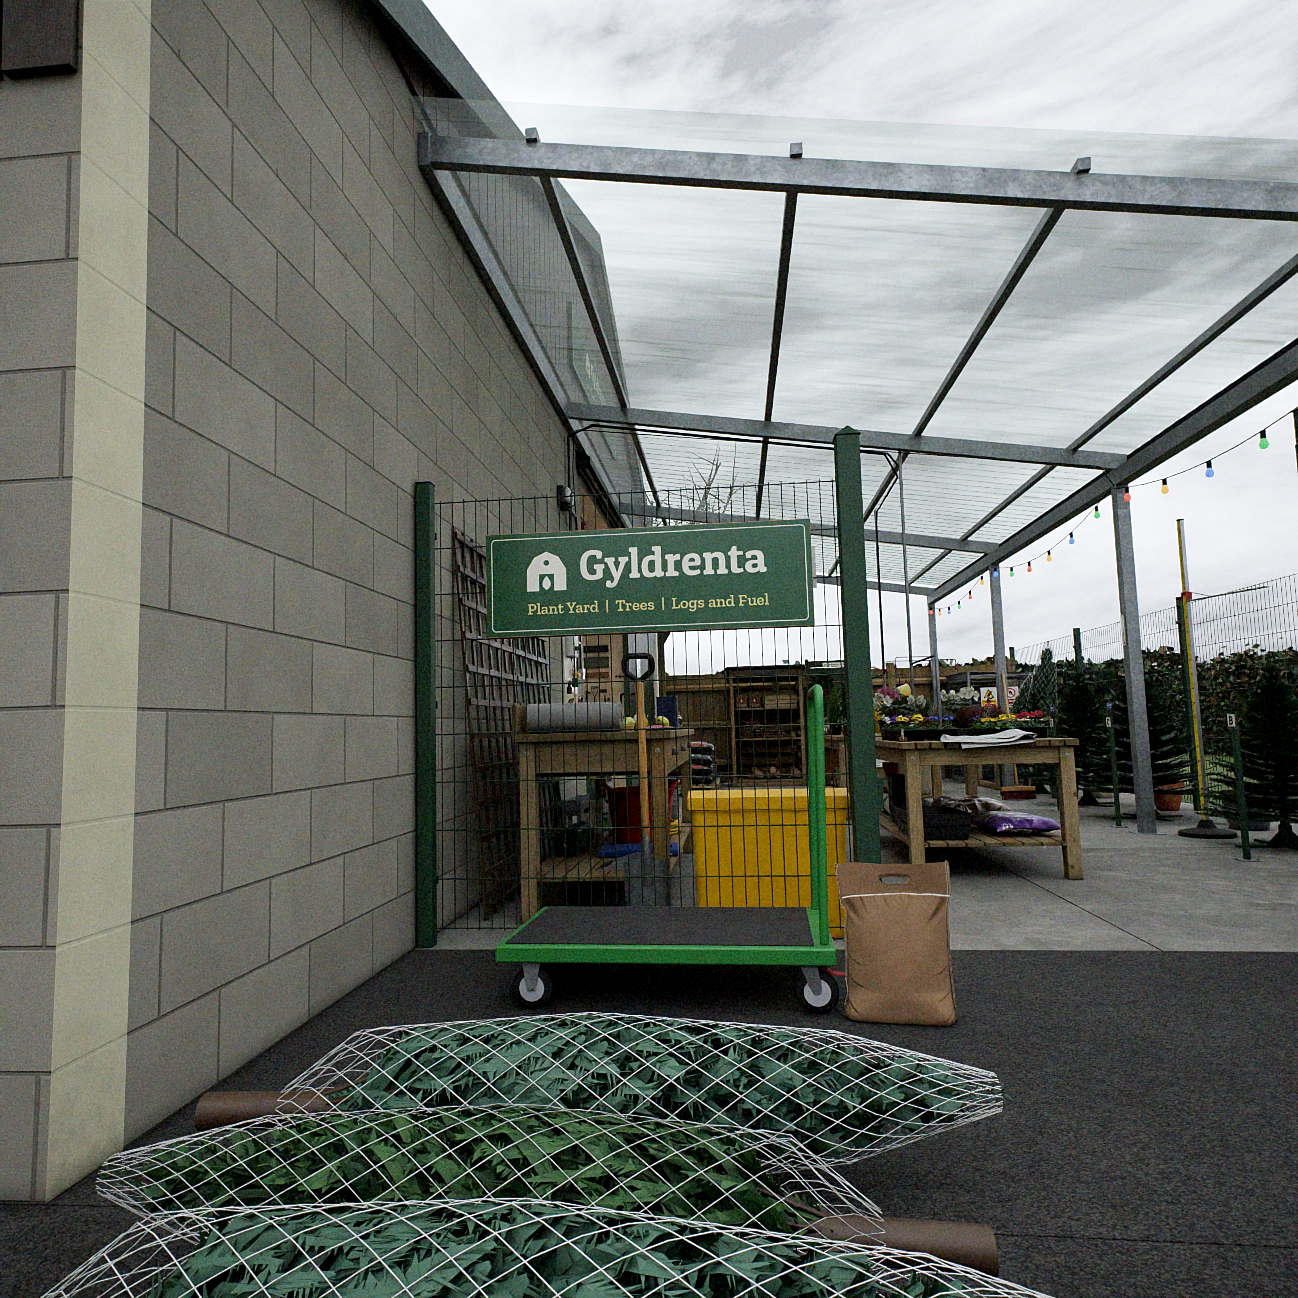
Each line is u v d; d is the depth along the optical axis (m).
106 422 1.816
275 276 2.526
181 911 1.998
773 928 2.702
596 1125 1.256
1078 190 3.471
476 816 3.901
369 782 3.034
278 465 2.499
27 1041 1.624
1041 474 7.064
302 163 2.721
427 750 3.459
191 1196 1.314
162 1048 1.919
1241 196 3.399
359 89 3.183
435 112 3.971
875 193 3.589
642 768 3.506
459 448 4.202
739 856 3.409
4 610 1.707
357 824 2.927
